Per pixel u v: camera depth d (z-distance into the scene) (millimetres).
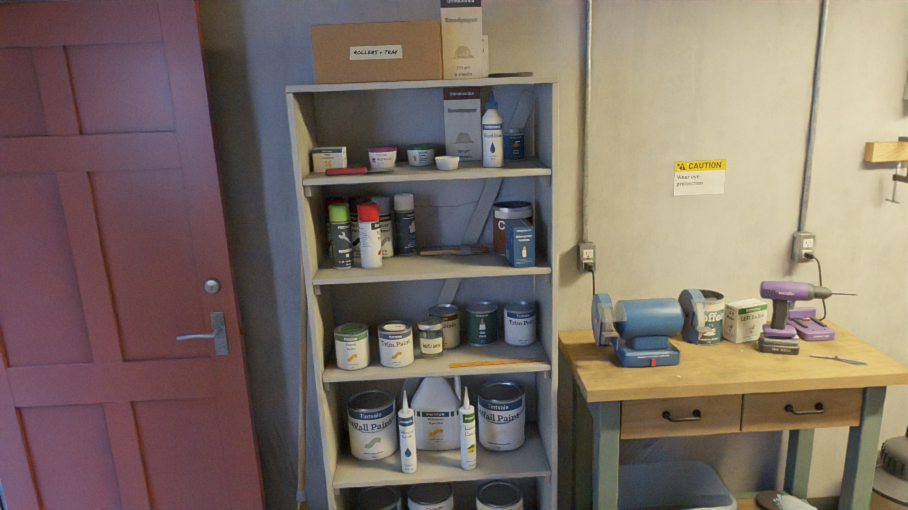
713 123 2209
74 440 2216
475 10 1856
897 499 2214
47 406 2179
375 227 1994
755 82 2180
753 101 2196
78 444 2221
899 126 2242
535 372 2420
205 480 2280
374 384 2402
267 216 2220
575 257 2310
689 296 2056
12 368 2124
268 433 2433
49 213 2012
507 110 2165
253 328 2322
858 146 2254
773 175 2266
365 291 2306
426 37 1797
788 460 2492
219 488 2291
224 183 2184
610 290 2349
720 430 2030
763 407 2015
